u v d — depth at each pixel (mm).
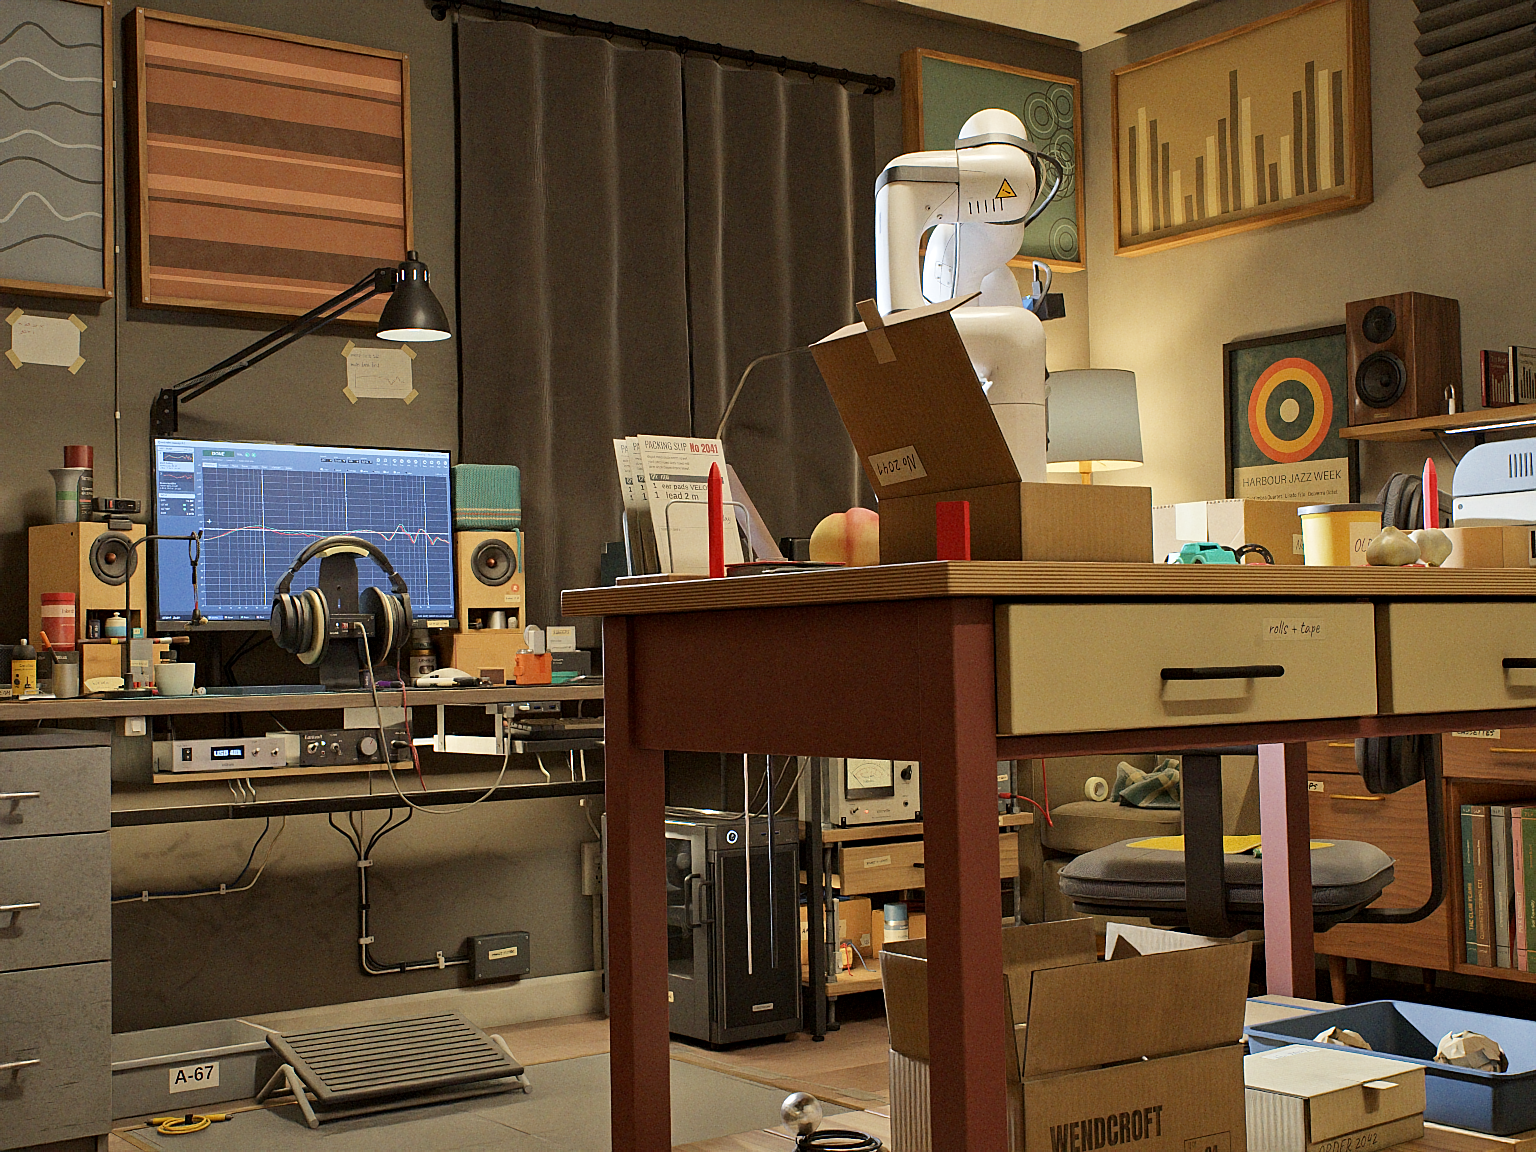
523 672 3714
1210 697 1720
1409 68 4647
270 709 3359
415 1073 3530
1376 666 1890
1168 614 1694
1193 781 2811
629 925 1964
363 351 4200
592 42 4489
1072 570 1613
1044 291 2443
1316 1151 1890
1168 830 4326
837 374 1759
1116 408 5089
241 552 3743
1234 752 2767
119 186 3914
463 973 4271
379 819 4173
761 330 4756
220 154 3972
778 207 4787
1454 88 4522
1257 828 4333
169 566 3660
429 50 4327
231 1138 3338
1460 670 1931
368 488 3907
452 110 4353
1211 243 5128
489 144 4363
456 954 4263
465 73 4339
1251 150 4943
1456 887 4025
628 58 4595
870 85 5060
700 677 1883
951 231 2317
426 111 4316
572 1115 3441
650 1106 1967
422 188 4301
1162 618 1690
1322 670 1810
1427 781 2919
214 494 3723
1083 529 1673
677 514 1996
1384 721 1894
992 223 2304
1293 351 4903
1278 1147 1903
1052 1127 1698
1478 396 4490
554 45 4481
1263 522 2378
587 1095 3595
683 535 1992
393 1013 4160
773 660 1788
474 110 4356
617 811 1984
